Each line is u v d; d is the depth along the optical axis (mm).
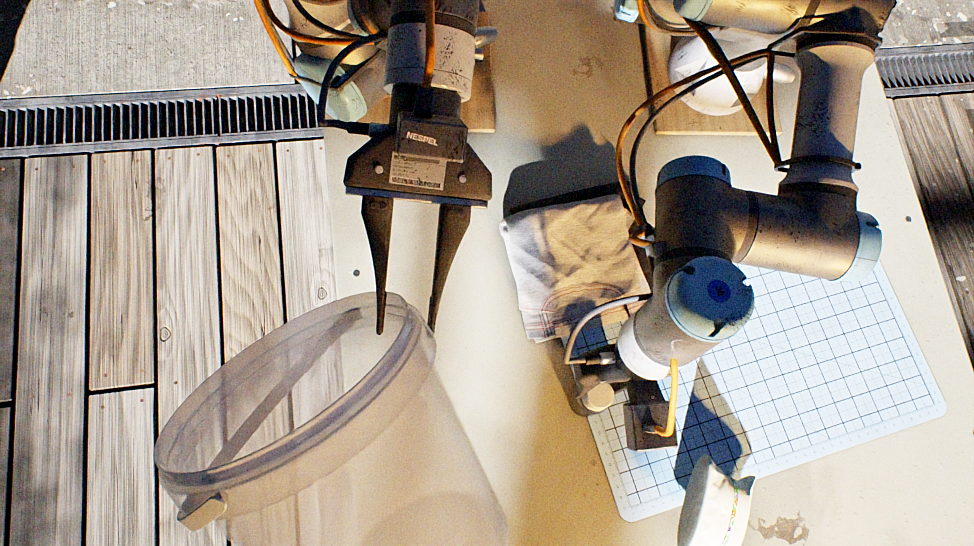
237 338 1690
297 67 764
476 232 922
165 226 1745
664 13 802
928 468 904
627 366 665
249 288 1726
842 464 893
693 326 535
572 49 1016
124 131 1819
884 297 961
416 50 495
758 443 885
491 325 890
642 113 1000
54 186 1741
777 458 883
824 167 605
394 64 504
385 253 514
